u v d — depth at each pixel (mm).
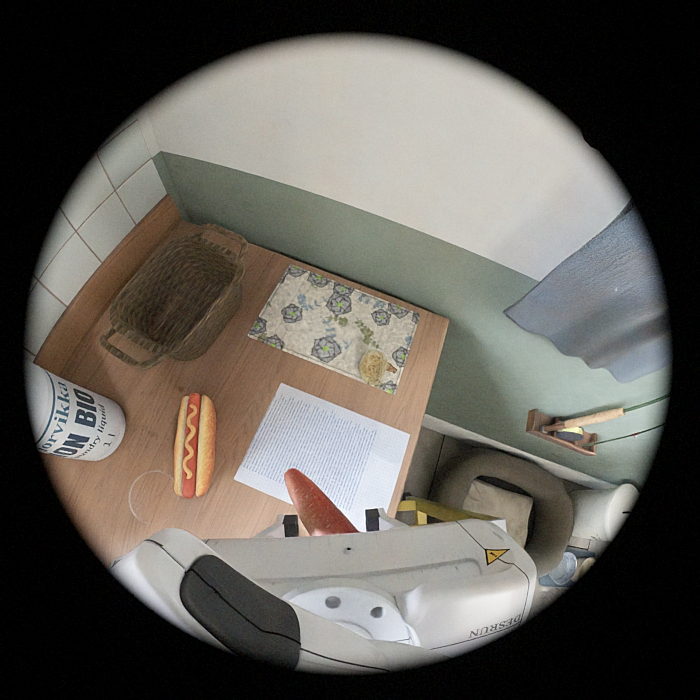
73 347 443
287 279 557
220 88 334
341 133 353
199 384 462
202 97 352
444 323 566
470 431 1270
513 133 278
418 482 1297
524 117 257
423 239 463
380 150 357
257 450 434
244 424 447
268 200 505
